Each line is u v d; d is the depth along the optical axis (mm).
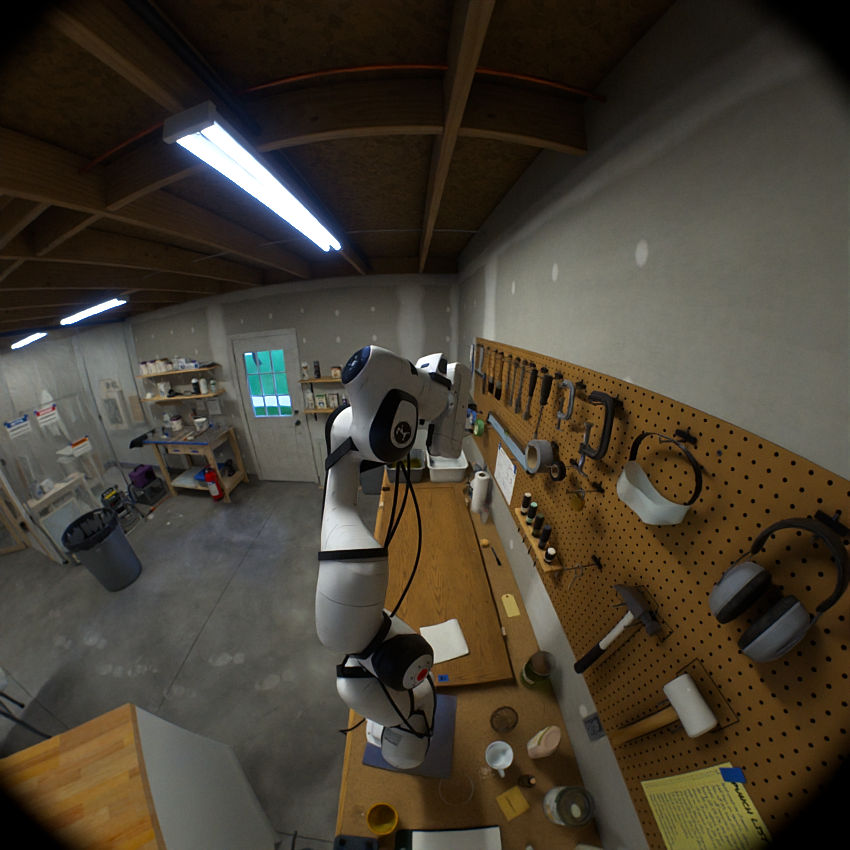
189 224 859
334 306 2661
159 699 820
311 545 2409
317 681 1219
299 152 688
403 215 1419
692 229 274
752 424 226
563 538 733
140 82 150
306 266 2377
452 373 513
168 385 2811
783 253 142
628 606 380
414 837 246
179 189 695
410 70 372
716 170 189
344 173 887
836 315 97
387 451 368
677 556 323
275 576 2006
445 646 809
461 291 2432
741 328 231
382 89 411
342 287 2589
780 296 163
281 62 297
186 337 2686
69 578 1315
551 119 435
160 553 1976
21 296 732
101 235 731
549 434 863
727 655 174
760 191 141
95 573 1283
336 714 1034
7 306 648
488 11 148
